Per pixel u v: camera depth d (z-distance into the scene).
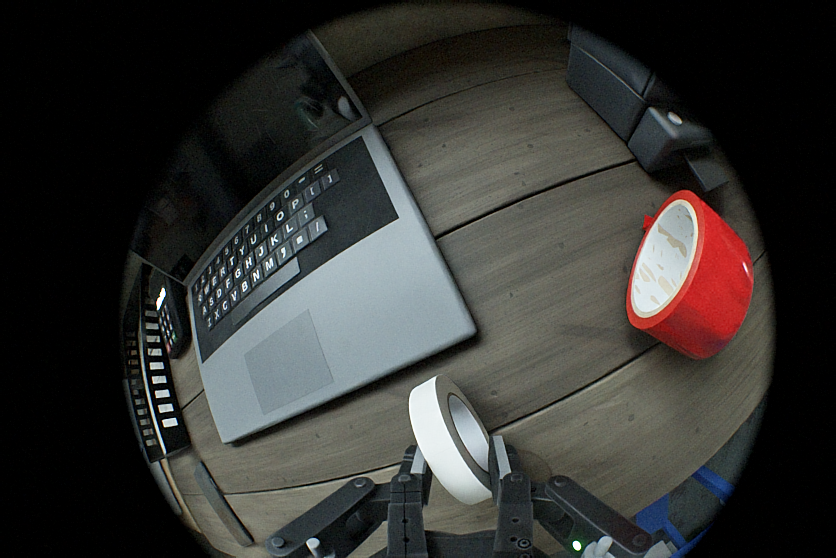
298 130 0.182
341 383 0.202
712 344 0.102
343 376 0.202
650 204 0.178
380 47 0.212
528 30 0.199
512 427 0.195
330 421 0.221
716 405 0.158
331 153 0.215
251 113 0.139
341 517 0.081
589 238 0.189
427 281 0.193
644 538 0.053
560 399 0.195
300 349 0.210
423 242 0.194
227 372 0.230
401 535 0.069
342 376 0.202
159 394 0.293
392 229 0.199
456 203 0.208
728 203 0.155
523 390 0.195
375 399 0.214
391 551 0.062
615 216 0.185
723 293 0.086
